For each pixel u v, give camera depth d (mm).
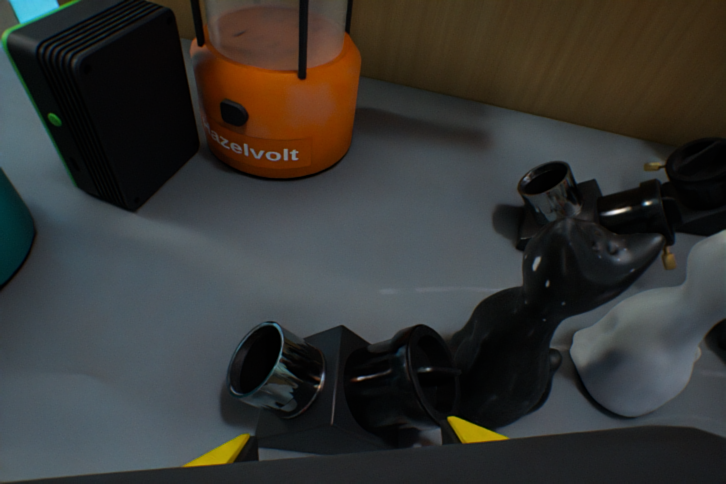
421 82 384
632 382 199
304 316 232
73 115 215
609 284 138
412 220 285
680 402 226
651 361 191
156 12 223
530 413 213
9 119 299
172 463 181
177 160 282
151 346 211
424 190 304
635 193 248
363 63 381
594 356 216
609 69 345
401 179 308
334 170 306
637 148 370
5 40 196
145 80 231
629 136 383
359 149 323
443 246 274
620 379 202
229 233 260
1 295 218
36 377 196
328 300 240
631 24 319
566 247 132
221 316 226
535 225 274
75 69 191
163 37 232
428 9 338
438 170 319
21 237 226
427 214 290
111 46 203
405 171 314
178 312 224
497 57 355
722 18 306
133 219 258
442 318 241
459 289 255
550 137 364
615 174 343
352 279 250
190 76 356
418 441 199
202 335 218
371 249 266
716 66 329
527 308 163
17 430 182
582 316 253
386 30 357
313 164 289
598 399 215
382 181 305
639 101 359
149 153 254
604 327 217
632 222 244
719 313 167
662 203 241
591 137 372
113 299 224
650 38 323
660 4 307
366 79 385
